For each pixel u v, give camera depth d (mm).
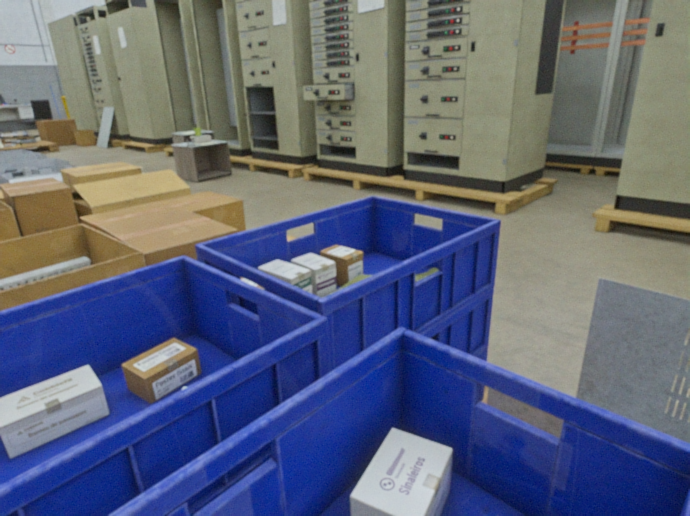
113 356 805
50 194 1935
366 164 4433
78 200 2193
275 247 1073
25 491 377
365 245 1308
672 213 2808
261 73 5127
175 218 1579
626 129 4857
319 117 4700
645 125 2758
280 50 4821
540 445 462
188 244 1332
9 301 999
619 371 1057
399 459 496
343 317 722
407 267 803
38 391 667
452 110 3627
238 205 1981
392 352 547
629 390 1053
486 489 532
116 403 721
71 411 656
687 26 2494
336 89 4229
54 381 689
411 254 1237
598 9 4725
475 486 537
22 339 692
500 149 3440
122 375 792
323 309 672
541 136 3811
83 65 8893
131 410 704
